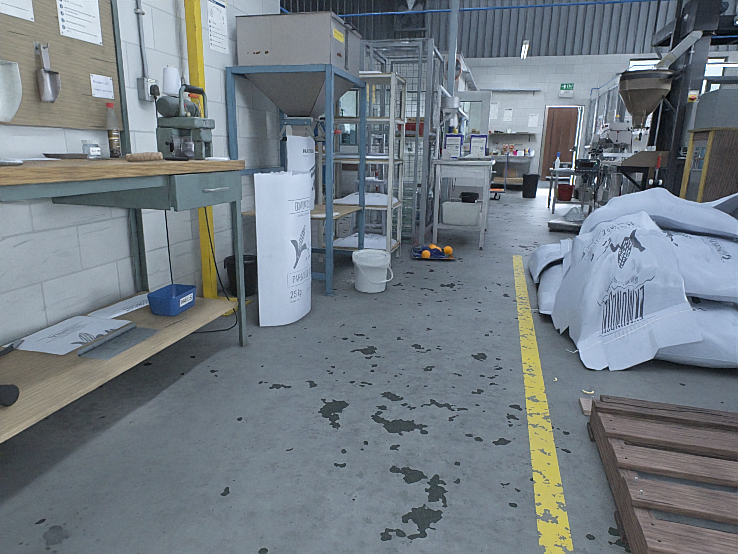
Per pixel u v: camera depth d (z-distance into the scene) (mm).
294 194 2515
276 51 2995
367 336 2501
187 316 2098
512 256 4490
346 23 3066
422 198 4750
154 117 2472
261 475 1427
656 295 2194
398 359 2235
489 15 11871
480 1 11852
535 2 11583
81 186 1362
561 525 1258
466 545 1189
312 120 3278
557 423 1733
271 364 2156
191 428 1656
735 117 3586
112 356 1685
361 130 3643
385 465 1483
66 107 1943
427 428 1685
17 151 1789
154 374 2040
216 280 2918
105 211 2214
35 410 1338
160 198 1747
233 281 3081
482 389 1970
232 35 3098
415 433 1654
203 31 2804
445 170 4698
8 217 1777
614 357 2192
